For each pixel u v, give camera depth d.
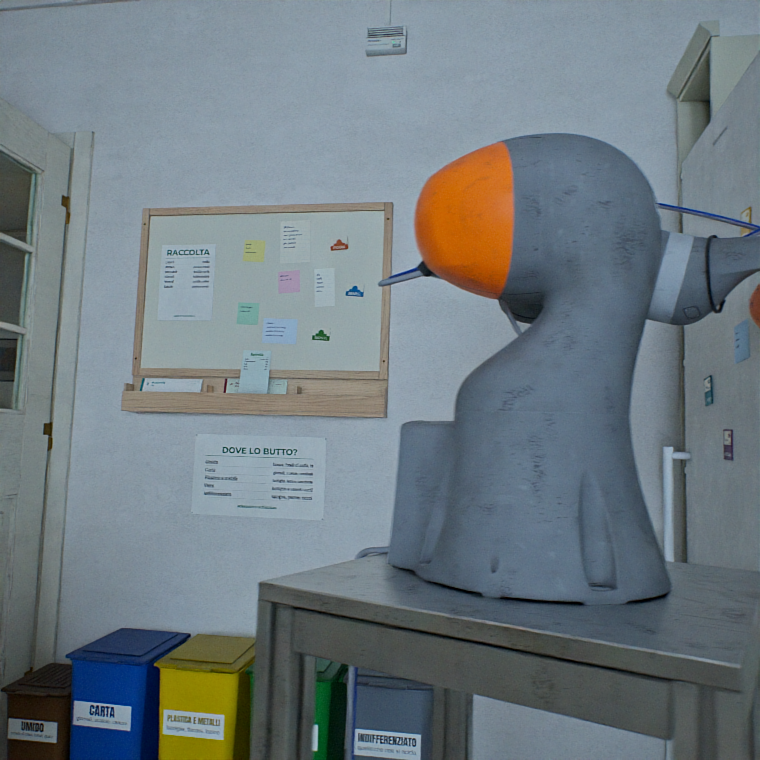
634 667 0.435
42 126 2.544
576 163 0.626
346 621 0.553
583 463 0.593
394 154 2.317
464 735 0.869
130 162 2.471
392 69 2.349
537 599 0.554
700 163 1.605
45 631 2.323
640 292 0.629
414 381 2.228
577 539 0.569
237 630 2.236
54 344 2.394
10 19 2.614
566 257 0.629
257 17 2.450
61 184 2.419
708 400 1.510
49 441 2.371
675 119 2.181
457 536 0.611
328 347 2.271
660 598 0.585
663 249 0.989
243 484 2.280
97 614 2.317
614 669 0.446
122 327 2.410
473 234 0.645
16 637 2.223
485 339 2.205
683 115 2.119
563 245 0.626
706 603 0.571
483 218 0.638
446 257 0.671
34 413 2.294
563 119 2.238
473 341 2.211
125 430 2.369
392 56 2.354
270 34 2.435
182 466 2.323
